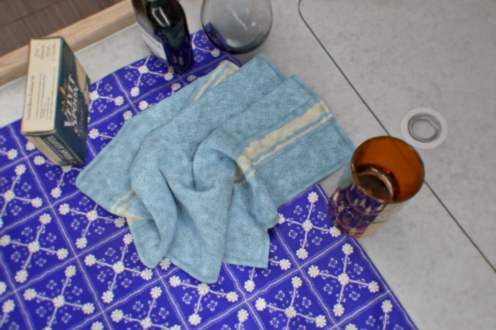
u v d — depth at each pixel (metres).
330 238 0.594
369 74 0.663
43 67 0.567
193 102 0.632
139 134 0.628
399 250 0.589
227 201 0.570
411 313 0.567
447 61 0.668
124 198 0.594
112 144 0.627
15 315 0.571
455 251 0.589
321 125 0.635
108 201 0.583
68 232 0.599
